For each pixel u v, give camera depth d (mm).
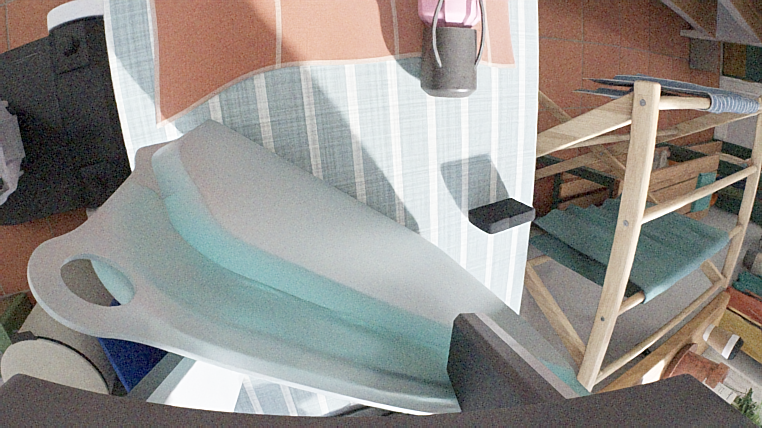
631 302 485
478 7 243
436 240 354
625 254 418
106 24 191
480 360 79
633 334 963
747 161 1619
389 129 296
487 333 85
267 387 342
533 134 355
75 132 714
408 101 294
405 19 267
